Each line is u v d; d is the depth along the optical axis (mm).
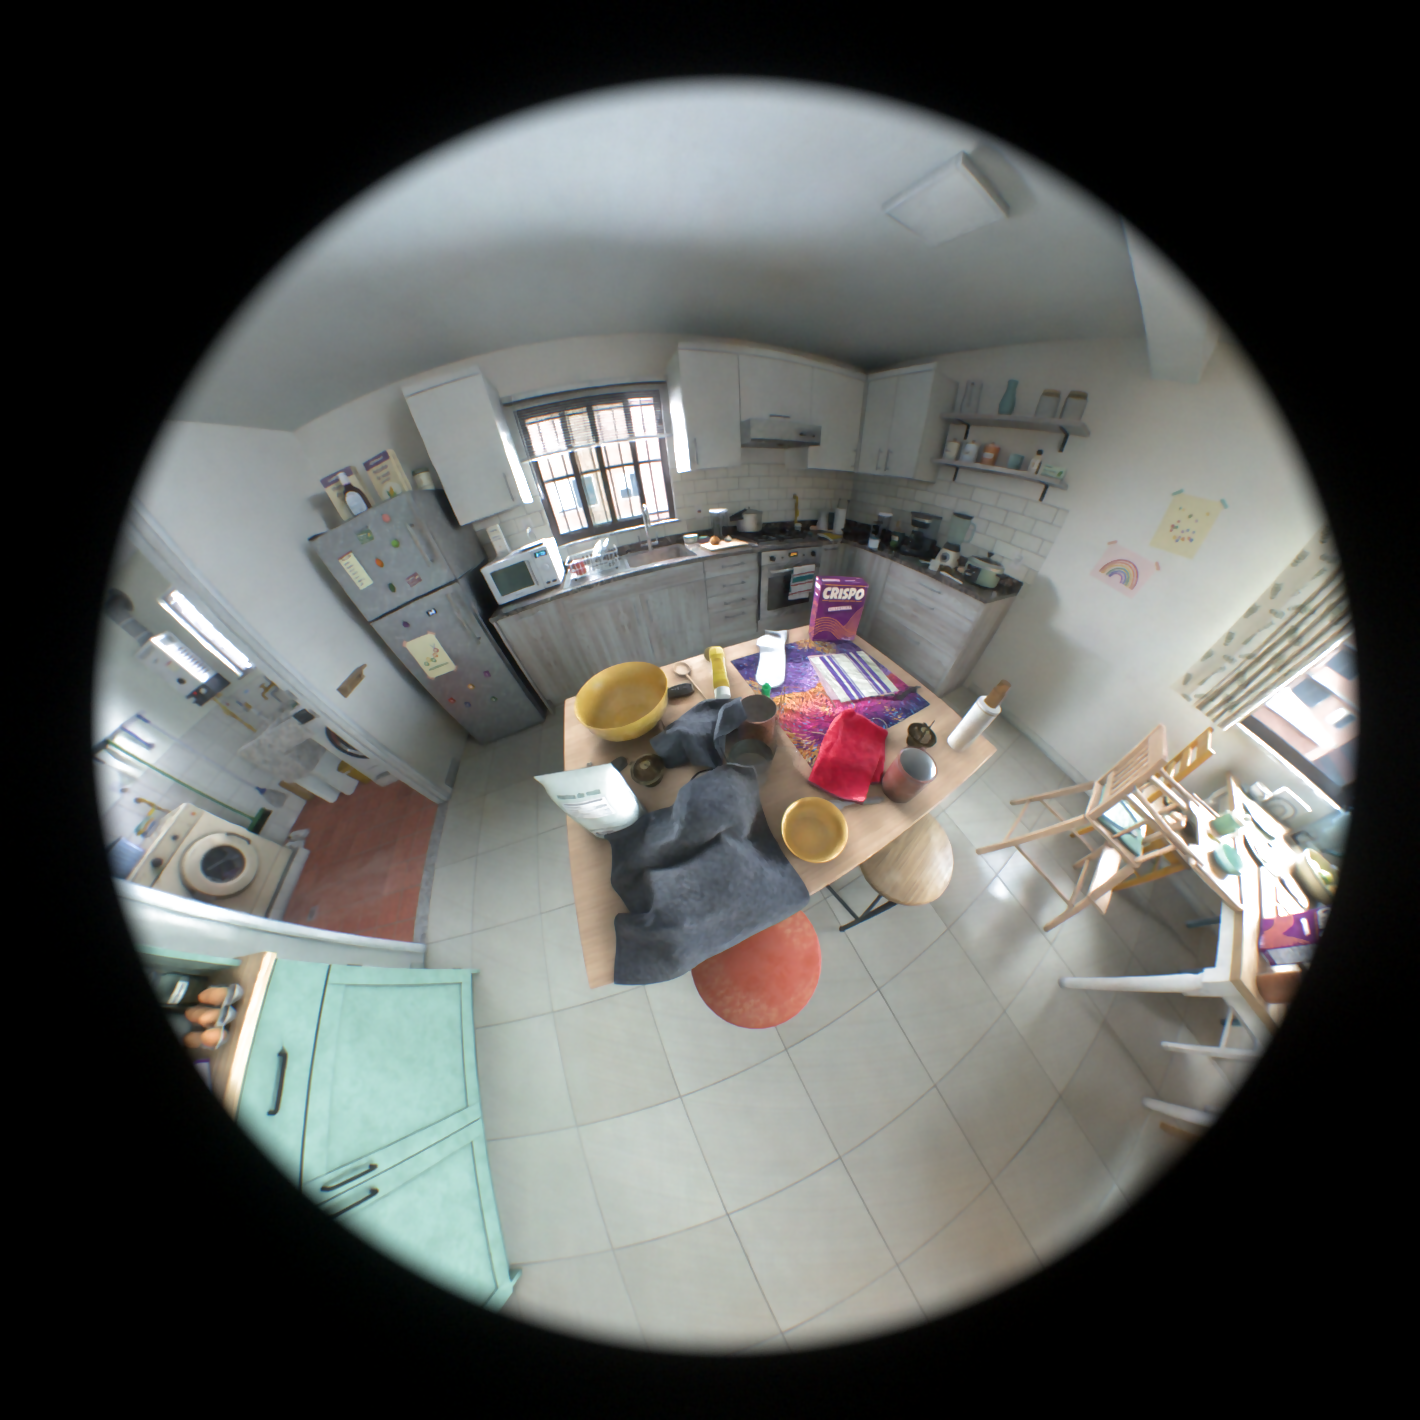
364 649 1022
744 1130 494
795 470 1959
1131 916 642
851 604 785
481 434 871
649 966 326
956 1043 585
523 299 491
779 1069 637
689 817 417
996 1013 615
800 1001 436
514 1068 582
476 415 800
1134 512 584
